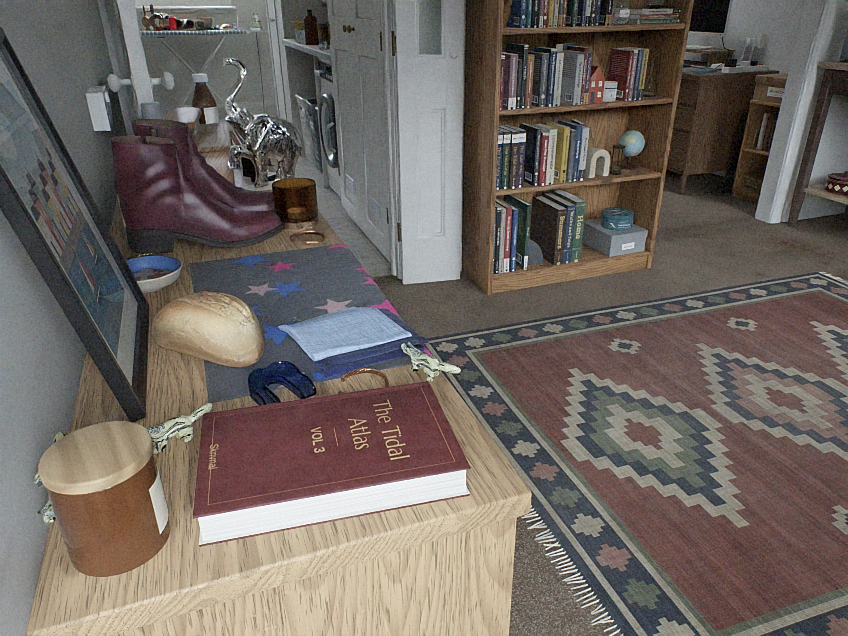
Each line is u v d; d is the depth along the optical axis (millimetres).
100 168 1499
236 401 725
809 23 3318
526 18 2435
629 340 2471
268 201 1304
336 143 3895
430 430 619
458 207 2859
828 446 1887
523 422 1999
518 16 2440
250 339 767
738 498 1695
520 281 2914
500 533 611
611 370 2274
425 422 631
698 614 1380
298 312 927
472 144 2759
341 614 581
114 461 485
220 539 538
